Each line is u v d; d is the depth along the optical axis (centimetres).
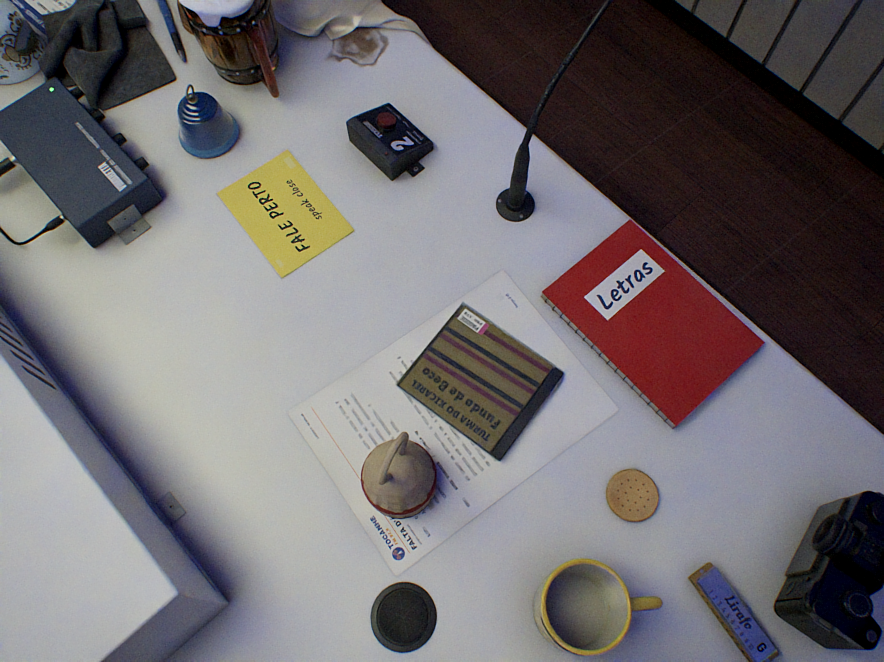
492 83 193.8
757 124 189.0
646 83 193.8
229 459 80.1
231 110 97.3
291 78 99.3
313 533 77.2
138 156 94.6
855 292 171.4
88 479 62.8
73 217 85.6
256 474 79.5
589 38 199.4
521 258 89.2
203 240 90.1
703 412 82.1
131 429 81.4
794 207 179.9
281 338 85.4
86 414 82.0
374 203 92.1
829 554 68.2
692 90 193.0
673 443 80.8
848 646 68.0
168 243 90.0
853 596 66.2
